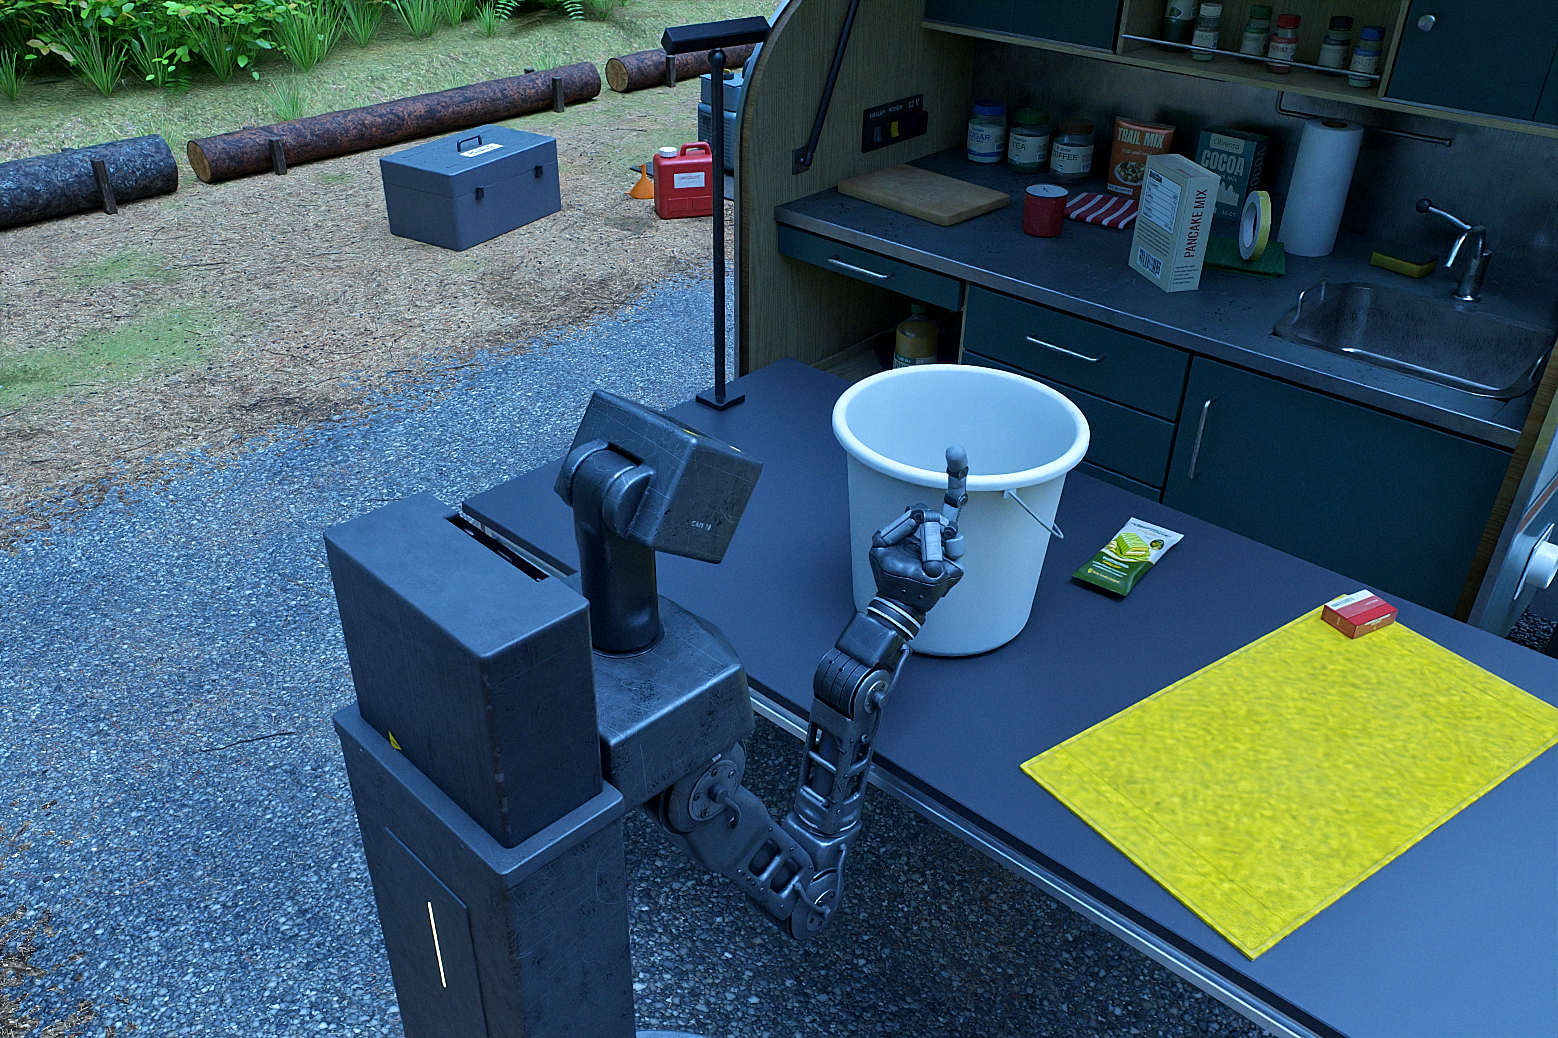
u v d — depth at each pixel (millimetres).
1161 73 2627
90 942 2118
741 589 1666
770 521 1810
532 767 870
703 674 997
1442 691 1501
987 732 1434
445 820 911
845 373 2892
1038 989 2060
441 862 951
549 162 5178
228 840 2312
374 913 2174
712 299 4524
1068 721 1452
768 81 2442
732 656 1019
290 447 3561
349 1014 2005
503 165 4954
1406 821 1321
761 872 1310
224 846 2299
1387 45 2326
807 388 2177
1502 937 1201
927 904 2205
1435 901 1237
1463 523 1900
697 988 2053
